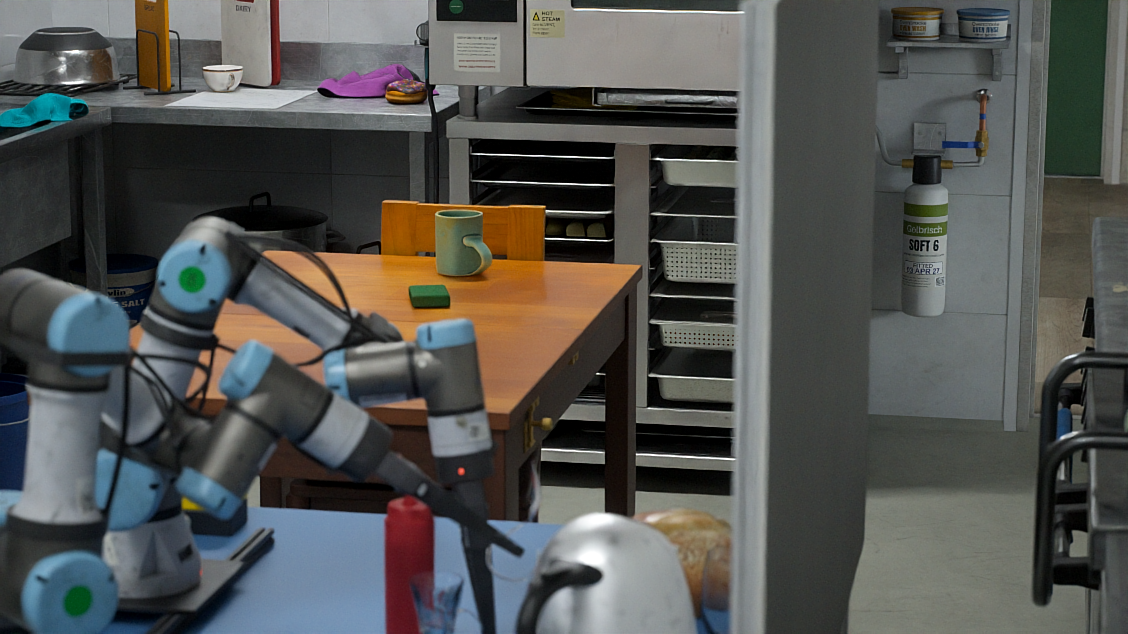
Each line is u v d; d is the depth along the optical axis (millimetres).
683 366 6137
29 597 2296
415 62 6500
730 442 5943
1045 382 3197
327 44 6536
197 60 6613
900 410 6463
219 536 3122
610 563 2281
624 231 5735
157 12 6242
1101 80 10442
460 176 5784
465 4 5657
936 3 6237
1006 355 6379
